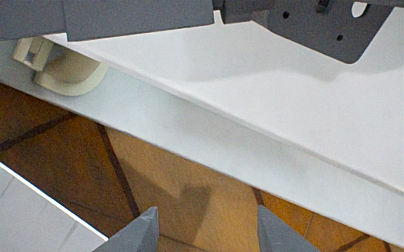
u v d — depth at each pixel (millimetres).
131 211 1242
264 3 207
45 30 207
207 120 1109
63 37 472
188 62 502
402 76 566
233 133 1125
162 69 496
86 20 205
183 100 1094
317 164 1179
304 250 242
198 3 205
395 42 563
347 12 323
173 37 498
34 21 207
